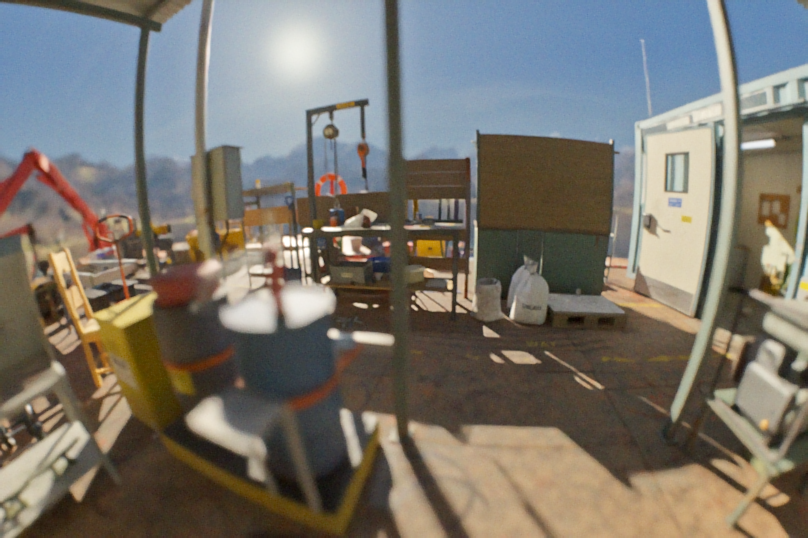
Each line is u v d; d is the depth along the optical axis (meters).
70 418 0.825
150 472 0.891
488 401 1.500
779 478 0.409
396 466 1.114
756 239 2.269
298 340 0.775
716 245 1.812
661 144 2.323
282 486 0.851
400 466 1.114
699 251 1.996
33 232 3.545
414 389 1.656
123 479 0.801
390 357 2.022
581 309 2.306
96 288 2.109
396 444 1.242
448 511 0.885
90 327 1.373
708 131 1.624
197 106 1.470
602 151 2.335
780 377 0.429
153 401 1.090
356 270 2.877
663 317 2.258
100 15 0.704
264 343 0.733
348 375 1.813
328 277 3.194
